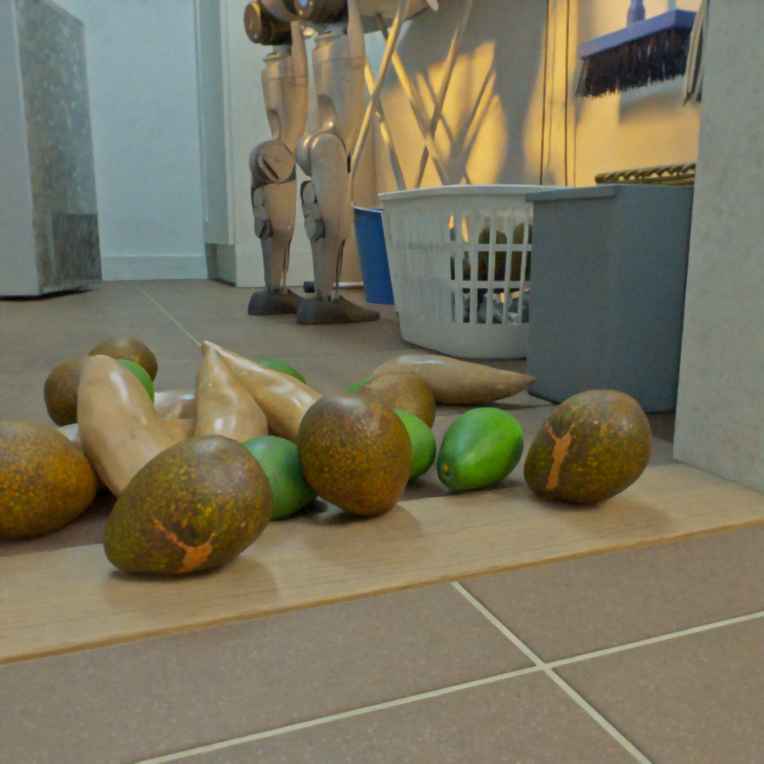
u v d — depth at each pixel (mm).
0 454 442
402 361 867
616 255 756
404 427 488
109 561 414
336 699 316
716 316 589
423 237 1204
